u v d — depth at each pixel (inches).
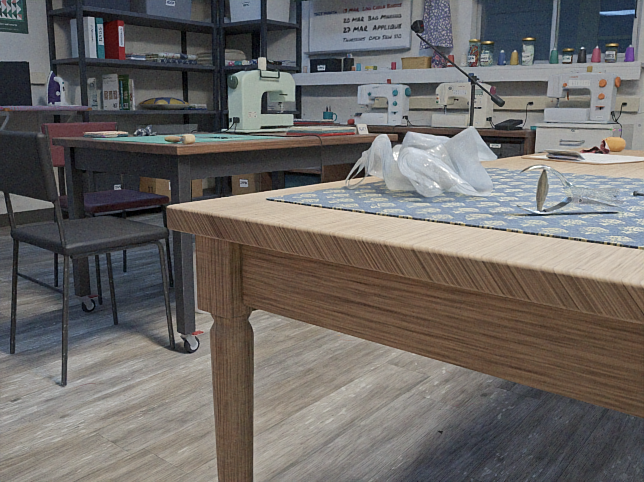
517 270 19.91
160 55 197.27
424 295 24.31
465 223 26.08
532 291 19.70
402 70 182.83
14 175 77.37
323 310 27.78
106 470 59.99
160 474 59.48
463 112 179.95
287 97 124.30
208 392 76.94
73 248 75.75
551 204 31.56
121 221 90.56
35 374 81.42
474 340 23.23
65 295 76.22
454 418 70.86
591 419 70.60
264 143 91.87
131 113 189.56
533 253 21.20
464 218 27.27
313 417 70.93
